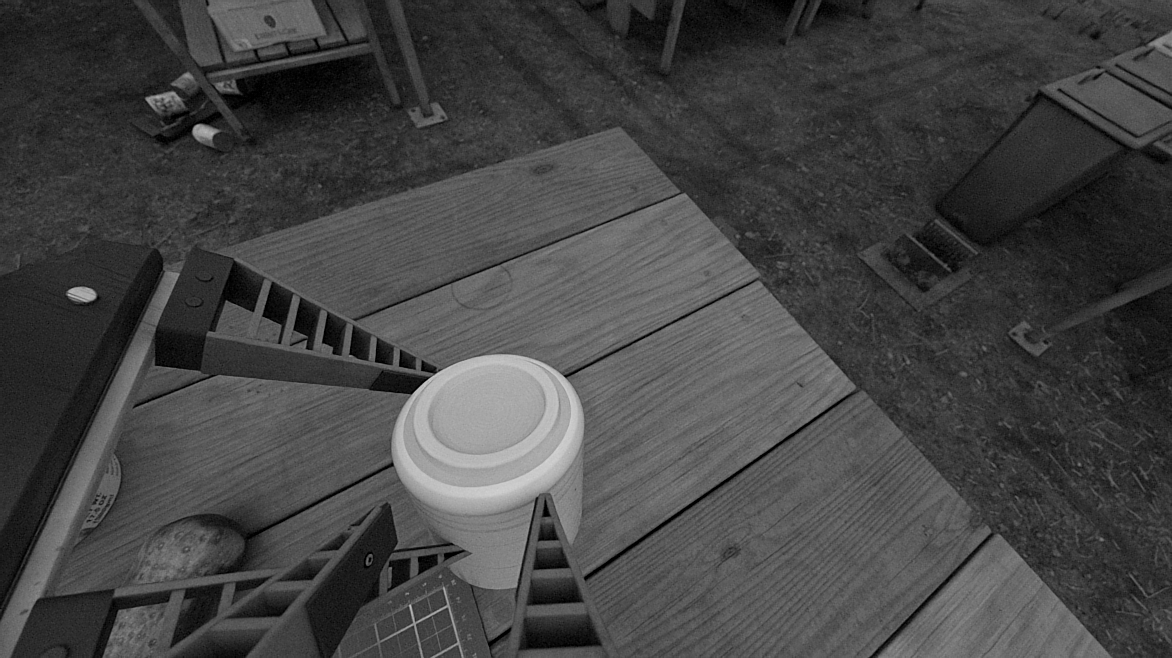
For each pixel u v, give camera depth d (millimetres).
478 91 1924
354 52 1564
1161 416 1339
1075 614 1030
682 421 372
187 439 332
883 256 1590
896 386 1318
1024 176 1449
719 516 335
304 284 413
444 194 489
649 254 467
